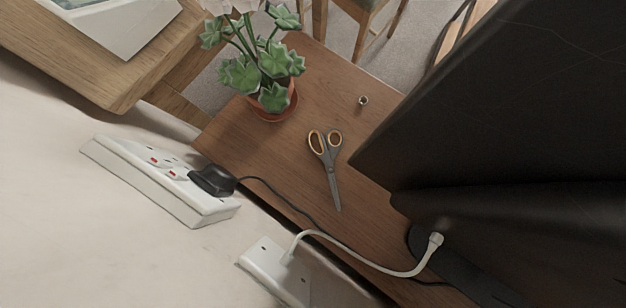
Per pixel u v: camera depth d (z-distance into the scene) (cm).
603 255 10.1
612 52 6.8
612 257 9.9
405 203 24.6
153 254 13.5
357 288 35.6
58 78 30.2
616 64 6.9
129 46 29.9
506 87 8.8
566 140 9.5
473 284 36.3
